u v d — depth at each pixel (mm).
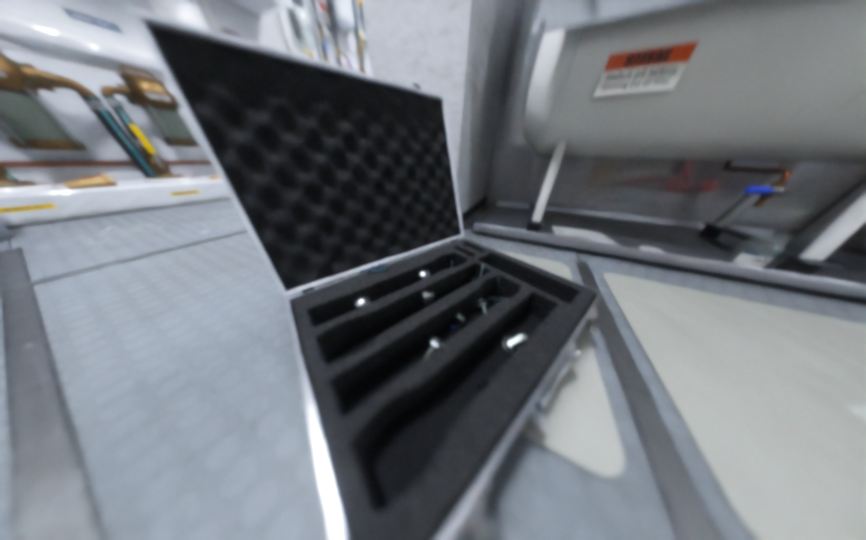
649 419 191
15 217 611
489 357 238
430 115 379
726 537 133
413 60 462
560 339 210
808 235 587
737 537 133
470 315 301
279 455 164
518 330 277
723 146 407
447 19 400
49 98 744
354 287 285
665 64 343
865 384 226
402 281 333
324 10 1407
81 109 799
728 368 240
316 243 286
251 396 203
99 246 509
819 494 150
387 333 212
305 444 171
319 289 279
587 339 275
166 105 880
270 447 168
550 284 325
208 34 189
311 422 140
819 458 168
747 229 643
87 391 204
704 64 329
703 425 188
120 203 764
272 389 210
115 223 669
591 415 193
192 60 193
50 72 684
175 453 164
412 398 173
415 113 354
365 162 313
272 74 230
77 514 134
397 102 326
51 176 782
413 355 239
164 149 1001
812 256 397
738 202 560
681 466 162
